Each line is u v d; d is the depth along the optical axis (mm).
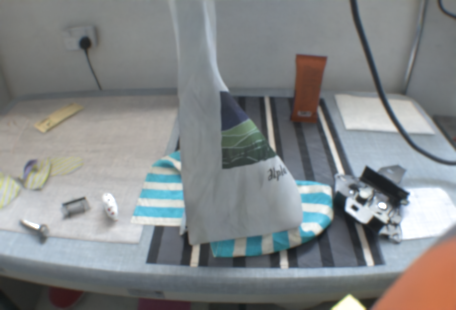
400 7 892
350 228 584
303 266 522
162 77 1072
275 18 942
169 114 899
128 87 1095
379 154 766
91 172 702
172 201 636
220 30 969
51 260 513
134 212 610
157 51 1012
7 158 739
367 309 623
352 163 737
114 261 522
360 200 599
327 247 552
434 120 966
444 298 64
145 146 780
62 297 1019
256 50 1010
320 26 952
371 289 523
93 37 943
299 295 549
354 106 934
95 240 554
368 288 519
